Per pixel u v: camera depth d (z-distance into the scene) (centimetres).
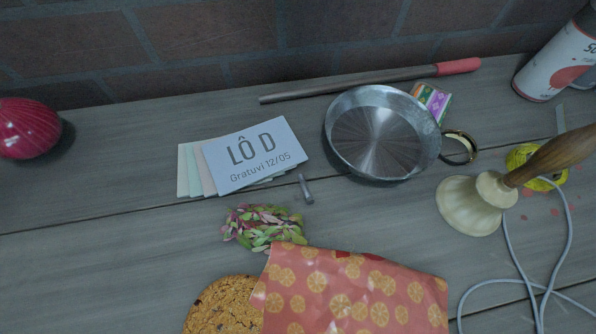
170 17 30.7
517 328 24.7
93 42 31.4
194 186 29.9
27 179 30.6
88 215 28.7
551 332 24.6
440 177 32.4
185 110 36.5
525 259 27.8
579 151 17.8
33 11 27.1
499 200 25.1
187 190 30.1
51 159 32.0
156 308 24.5
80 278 25.5
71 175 31.1
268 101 36.6
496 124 37.1
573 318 25.2
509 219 30.0
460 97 39.5
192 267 26.4
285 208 28.9
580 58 32.1
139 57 34.4
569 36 32.0
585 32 30.4
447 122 37.0
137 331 23.5
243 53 37.3
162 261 26.6
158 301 24.8
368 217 29.6
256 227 27.2
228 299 24.3
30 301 24.4
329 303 22.6
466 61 40.2
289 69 41.7
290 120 36.2
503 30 43.6
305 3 32.7
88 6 27.8
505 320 25.0
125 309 24.4
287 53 38.9
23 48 30.2
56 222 28.3
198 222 28.7
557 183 31.0
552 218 30.2
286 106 37.5
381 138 33.6
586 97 40.5
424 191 31.4
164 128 34.9
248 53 37.5
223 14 31.7
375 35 39.2
